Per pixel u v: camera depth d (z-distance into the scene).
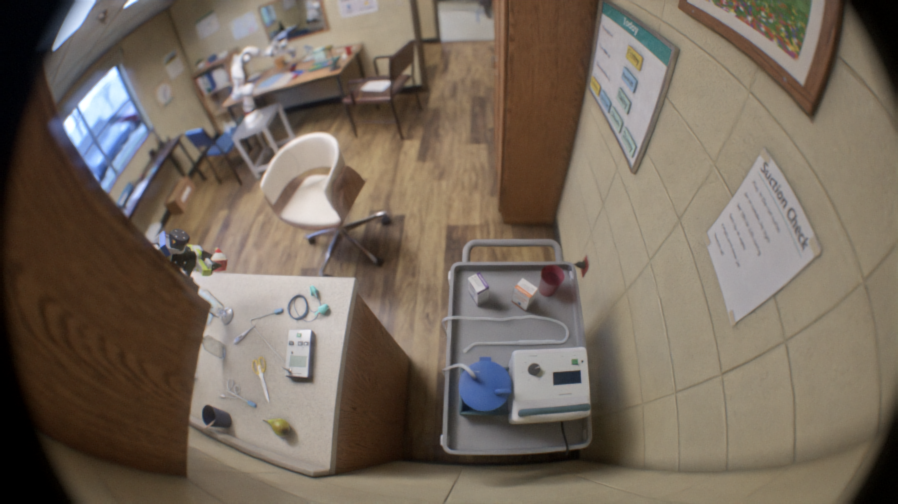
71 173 0.100
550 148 1.639
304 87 3.157
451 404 0.846
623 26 0.755
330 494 0.468
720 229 0.497
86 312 0.133
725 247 0.481
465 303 1.018
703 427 0.471
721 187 0.486
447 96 3.246
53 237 0.080
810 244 0.237
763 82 0.281
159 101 2.067
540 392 0.707
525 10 0.991
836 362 0.149
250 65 2.651
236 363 0.839
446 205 2.353
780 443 0.220
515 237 2.166
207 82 2.520
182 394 0.285
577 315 0.952
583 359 0.742
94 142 1.205
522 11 0.996
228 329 0.908
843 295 0.158
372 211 2.367
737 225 0.438
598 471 0.823
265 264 2.162
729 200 0.463
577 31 1.042
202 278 1.035
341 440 0.782
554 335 0.941
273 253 2.215
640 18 0.648
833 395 0.135
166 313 0.284
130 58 1.282
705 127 0.507
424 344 1.797
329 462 0.684
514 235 2.175
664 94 0.644
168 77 2.087
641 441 0.747
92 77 0.769
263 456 0.595
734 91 0.374
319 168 2.716
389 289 2.002
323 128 3.106
